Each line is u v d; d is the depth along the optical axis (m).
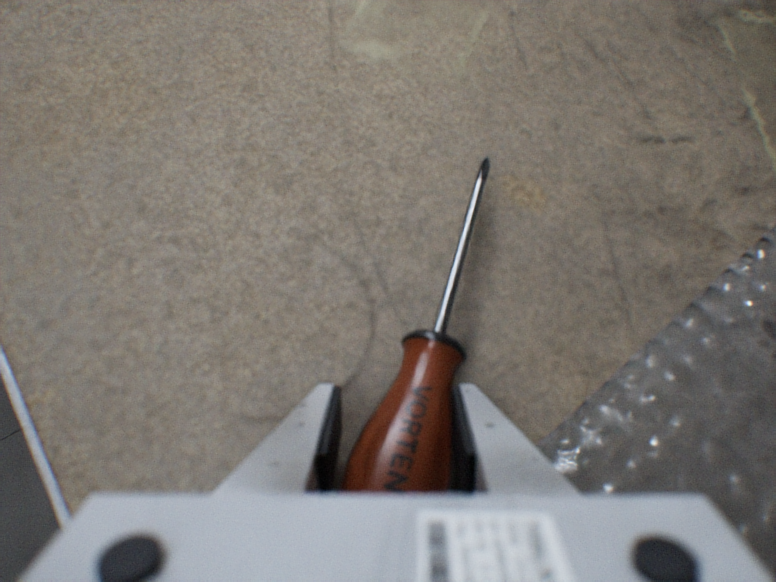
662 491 0.158
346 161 0.201
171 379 0.162
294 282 0.178
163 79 0.212
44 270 0.174
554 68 0.231
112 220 0.184
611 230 0.196
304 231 0.187
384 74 0.222
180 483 0.149
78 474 0.149
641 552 0.054
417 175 0.201
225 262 0.180
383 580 0.054
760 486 0.160
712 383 0.173
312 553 0.057
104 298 0.171
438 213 0.194
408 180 0.200
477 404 0.136
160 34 0.223
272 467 0.109
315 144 0.204
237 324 0.171
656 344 0.178
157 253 0.179
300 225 0.188
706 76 0.235
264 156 0.200
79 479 0.148
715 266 0.193
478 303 0.180
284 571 0.055
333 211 0.191
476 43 0.234
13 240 0.178
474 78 0.225
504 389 0.168
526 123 0.216
